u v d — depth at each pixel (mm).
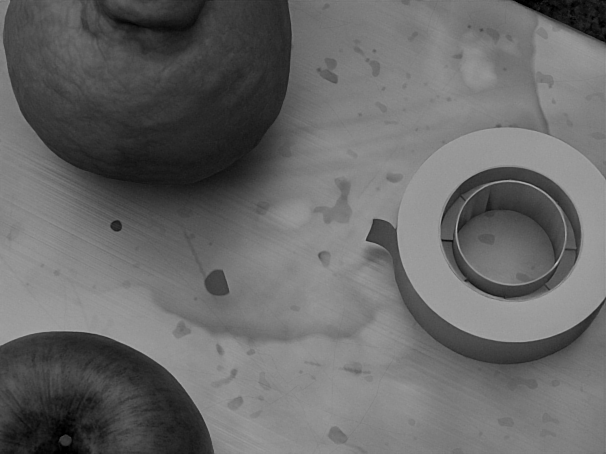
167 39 361
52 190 416
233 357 403
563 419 402
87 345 350
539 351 400
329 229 417
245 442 395
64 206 414
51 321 403
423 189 402
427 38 440
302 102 430
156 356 401
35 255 409
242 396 399
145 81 364
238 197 419
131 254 411
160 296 407
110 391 341
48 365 342
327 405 400
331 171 423
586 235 401
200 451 350
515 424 401
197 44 366
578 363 408
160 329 404
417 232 398
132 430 338
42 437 342
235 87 376
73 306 405
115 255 410
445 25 442
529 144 409
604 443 401
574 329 396
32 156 419
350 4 442
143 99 366
